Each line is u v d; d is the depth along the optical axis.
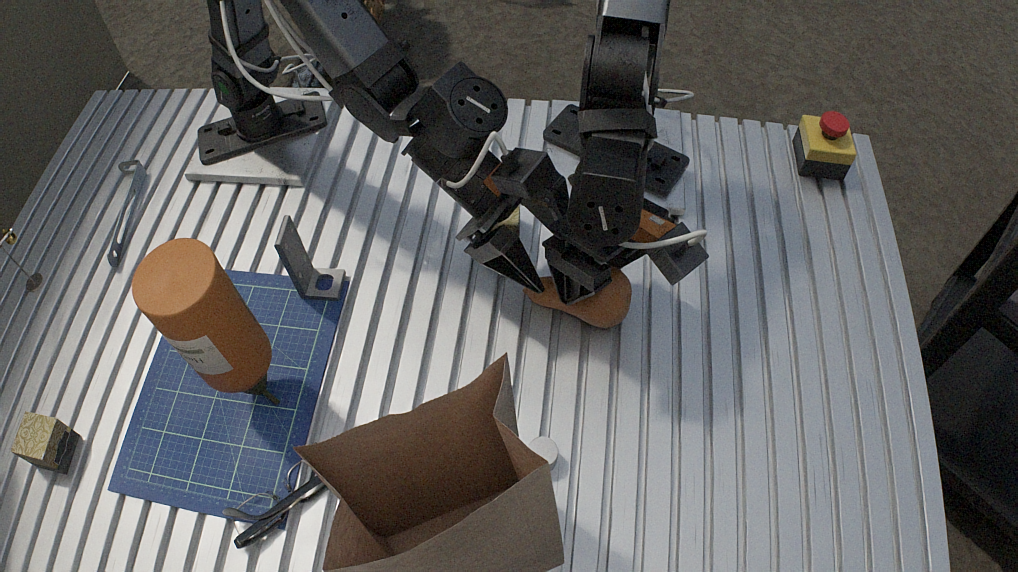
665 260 0.605
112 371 0.740
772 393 0.717
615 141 0.553
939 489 0.646
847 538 0.625
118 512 0.653
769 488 0.670
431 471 0.536
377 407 0.716
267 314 0.777
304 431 0.698
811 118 0.875
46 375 0.739
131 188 0.868
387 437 0.445
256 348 0.623
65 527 0.633
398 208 0.864
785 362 0.737
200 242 0.548
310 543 0.635
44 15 1.923
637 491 0.663
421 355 0.750
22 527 0.629
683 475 0.670
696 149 0.931
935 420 1.433
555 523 0.501
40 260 0.834
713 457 0.680
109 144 0.951
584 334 0.775
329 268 0.801
